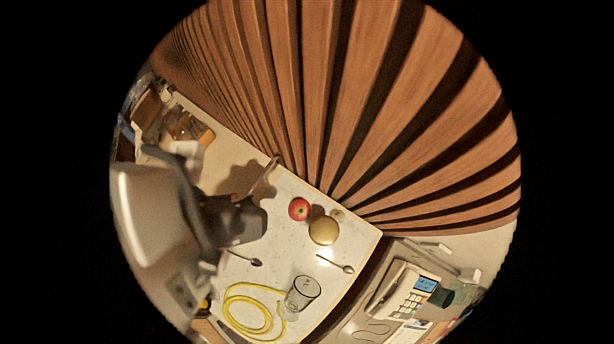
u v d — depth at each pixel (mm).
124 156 916
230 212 117
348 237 400
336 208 432
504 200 51
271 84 163
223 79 208
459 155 84
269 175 466
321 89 127
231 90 231
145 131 453
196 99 488
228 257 359
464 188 99
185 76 313
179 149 82
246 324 270
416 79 67
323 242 264
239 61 144
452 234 161
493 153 50
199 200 102
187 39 114
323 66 102
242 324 267
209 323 239
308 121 187
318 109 155
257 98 207
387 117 110
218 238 105
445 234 176
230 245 111
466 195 100
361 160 188
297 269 362
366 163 187
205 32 98
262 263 358
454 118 66
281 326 281
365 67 83
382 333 238
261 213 138
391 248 354
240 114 328
